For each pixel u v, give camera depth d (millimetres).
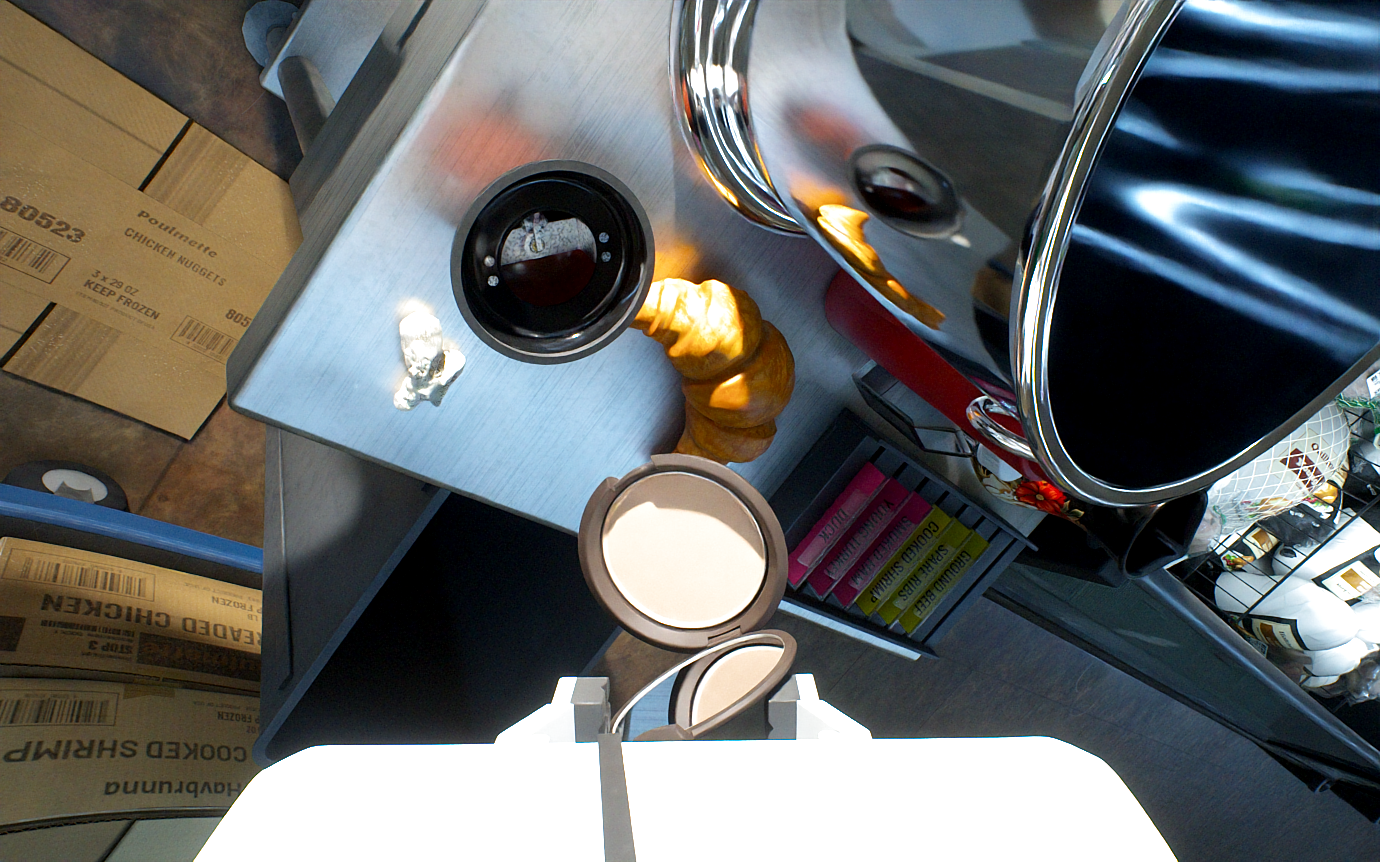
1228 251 333
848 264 307
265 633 883
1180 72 345
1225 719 2299
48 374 1084
